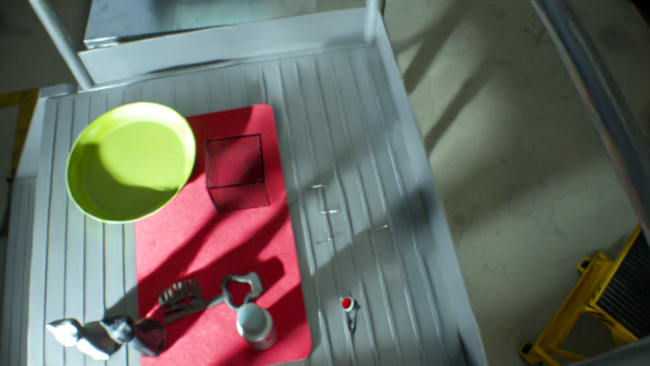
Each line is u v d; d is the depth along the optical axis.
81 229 0.750
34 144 0.974
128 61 0.848
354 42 0.913
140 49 0.830
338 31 0.884
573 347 1.625
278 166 0.793
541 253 1.778
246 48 0.879
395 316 0.693
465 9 2.314
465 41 2.223
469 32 2.248
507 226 1.826
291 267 0.721
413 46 2.208
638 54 2.205
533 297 1.706
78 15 2.321
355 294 0.708
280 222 0.751
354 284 0.714
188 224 0.750
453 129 2.014
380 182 0.784
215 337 0.676
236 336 0.677
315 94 0.861
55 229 0.751
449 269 0.683
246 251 0.731
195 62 0.884
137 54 0.838
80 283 0.712
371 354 0.670
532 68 2.157
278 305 0.696
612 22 2.294
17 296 0.949
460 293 0.650
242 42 0.864
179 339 0.674
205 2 0.974
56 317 0.690
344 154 0.808
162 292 0.703
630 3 2.358
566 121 2.033
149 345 0.624
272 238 0.740
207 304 0.685
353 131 0.828
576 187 1.896
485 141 1.989
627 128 0.272
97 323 0.648
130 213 0.751
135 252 0.735
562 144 1.983
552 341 1.484
